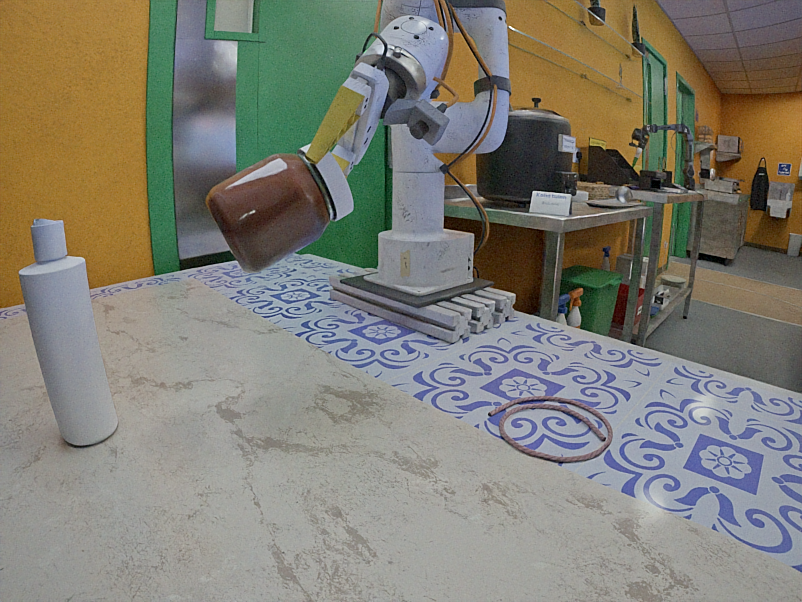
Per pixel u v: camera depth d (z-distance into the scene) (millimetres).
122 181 915
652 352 589
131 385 475
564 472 350
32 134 740
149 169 946
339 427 422
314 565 259
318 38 1193
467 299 689
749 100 5919
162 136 948
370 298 731
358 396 480
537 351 595
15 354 525
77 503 279
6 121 703
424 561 266
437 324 643
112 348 571
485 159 1456
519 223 1316
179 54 933
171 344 596
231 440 391
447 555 270
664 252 4264
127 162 912
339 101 363
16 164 731
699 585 219
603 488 325
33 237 305
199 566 245
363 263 1511
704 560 236
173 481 326
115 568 229
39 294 302
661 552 249
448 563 263
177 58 933
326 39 1212
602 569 245
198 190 1071
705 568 230
